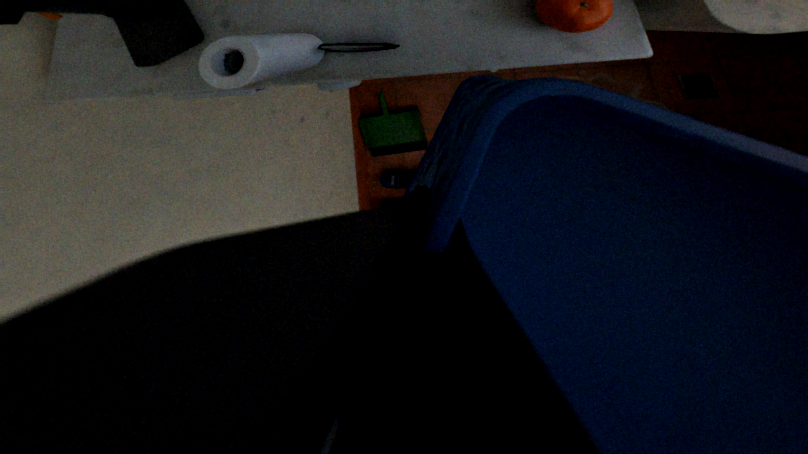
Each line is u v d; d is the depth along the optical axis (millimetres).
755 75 874
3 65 255
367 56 215
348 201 818
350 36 220
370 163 972
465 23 210
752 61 885
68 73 250
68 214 277
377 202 940
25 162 257
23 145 258
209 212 414
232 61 164
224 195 442
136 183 335
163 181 363
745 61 887
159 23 237
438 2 217
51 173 271
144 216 336
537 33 201
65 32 262
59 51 257
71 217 278
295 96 669
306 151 669
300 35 204
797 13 155
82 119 300
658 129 78
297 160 631
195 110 423
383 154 972
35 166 262
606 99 51
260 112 550
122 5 222
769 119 842
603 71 939
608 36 194
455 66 203
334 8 228
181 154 391
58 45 259
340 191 785
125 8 226
